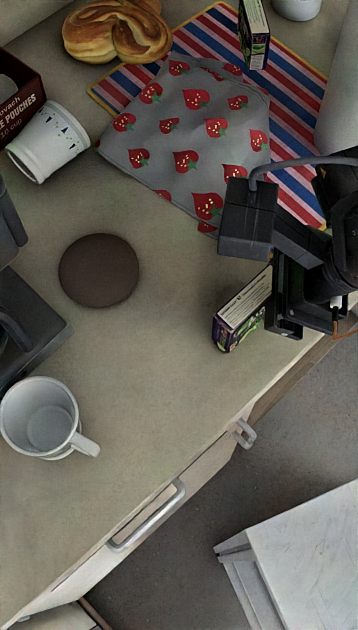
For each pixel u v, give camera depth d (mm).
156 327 756
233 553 1032
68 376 733
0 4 846
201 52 906
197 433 711
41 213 810
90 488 688
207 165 807
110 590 1479
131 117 840
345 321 1608
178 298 769
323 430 1626
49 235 798
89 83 887
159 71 870
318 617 713
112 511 679
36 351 704
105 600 1470
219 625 1451
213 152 811
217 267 784
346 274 603
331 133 788
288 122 861
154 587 1483
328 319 658
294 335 665
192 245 795
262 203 582
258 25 832
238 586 1358
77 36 866
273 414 1641
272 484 1576
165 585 1485
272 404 1530
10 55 813
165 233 800
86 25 865
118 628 1446
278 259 669
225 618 1457
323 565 735
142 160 826
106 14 872
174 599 1473
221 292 773
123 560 1506
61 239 796
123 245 782
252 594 1341
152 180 824
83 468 696
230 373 737
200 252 791
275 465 1594
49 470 694
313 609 716
